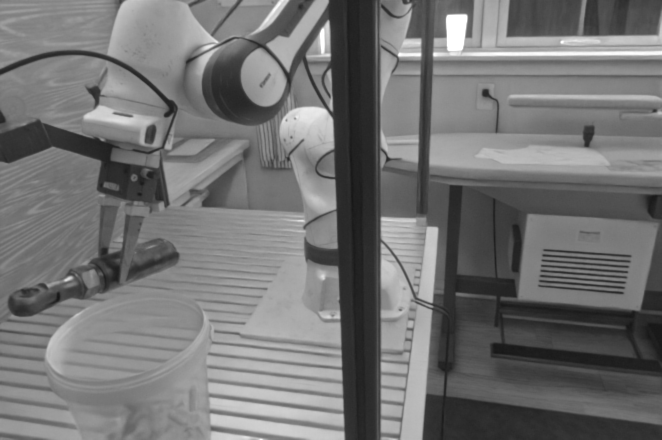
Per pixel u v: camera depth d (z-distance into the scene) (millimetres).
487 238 2569
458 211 2084
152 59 596
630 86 2167
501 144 2039
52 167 1182
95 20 1298
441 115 2388
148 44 593
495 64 2239
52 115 1174
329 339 964
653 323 2339
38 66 1127
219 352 957
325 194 980
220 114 615
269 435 777
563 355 2014
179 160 2264
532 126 2317
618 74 2147
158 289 1169
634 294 1938
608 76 2171
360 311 423
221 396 858
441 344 2250
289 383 875
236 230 1447
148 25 592
